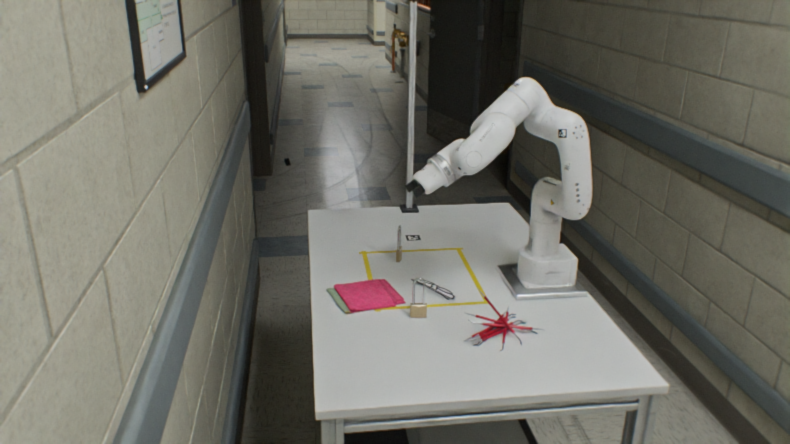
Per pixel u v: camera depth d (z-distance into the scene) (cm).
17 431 62.7
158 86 129.4
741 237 236.4
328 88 904.6
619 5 319.4
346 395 133.1
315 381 137.4
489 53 558.1
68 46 80.5
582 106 358.1
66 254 76.7
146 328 112.3
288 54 1228.6
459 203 476.8
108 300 92.7
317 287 177.0
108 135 94.9
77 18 84.0
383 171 547.8
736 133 236.8
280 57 924.6
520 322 160.0
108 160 94.4
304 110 768.8
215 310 194.0
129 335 101.6
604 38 335.7
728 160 237.3
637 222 309.9
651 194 295.9
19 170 65.2
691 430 247.1
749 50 228.6
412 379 138.5
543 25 418.4
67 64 79.6
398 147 619.8
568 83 375.7
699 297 263.0
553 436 242.7
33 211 68.1
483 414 135.7
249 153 335.4
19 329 63.9
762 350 228.1
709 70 251.0
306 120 720.6
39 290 69.4
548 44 411.2
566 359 146.2
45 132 72.0
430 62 638.0
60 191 75.7
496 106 154.5
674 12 273.3
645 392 137.7
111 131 96.5
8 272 62.0
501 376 139.9
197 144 173.4
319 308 166.3
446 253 198.8
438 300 171.0
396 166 561.8
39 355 68.3
